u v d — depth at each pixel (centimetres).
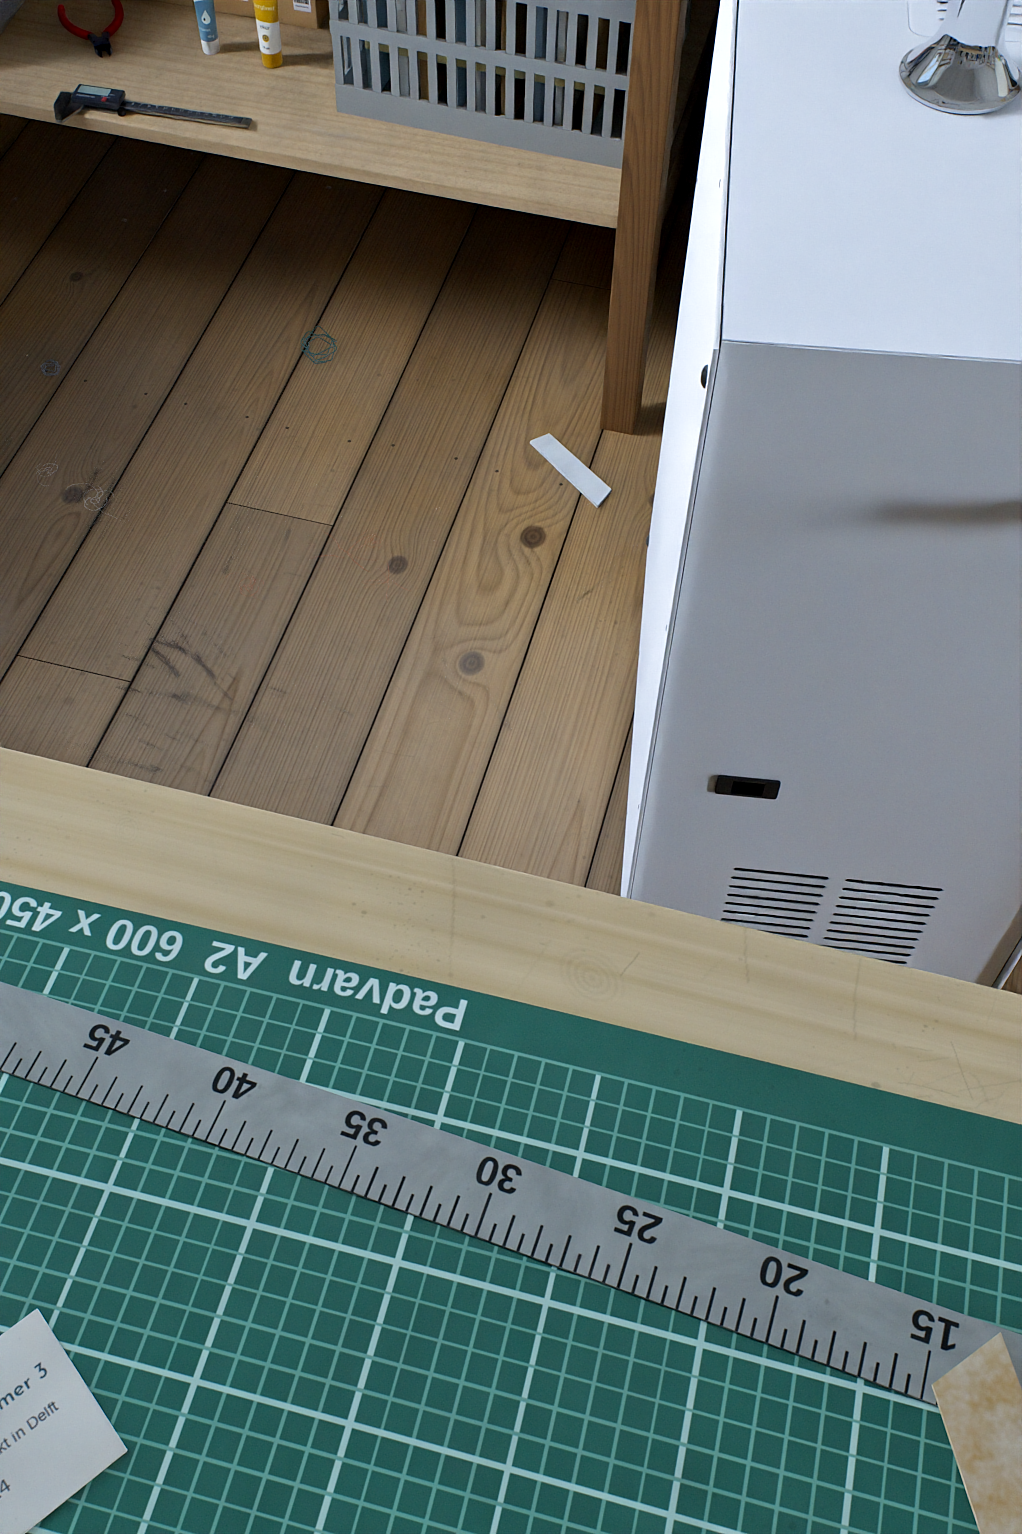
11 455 195.2
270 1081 53.7
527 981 56.5
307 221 222.6
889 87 101.5
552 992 56.3
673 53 156.9
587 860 162.2
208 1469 46.9
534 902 58.4
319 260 217.8
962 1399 48.0
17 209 223.1
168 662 176.7
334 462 195.4
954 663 108.1
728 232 92.9
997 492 94.7
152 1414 47.7
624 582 184.5
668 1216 51.2
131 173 228.3
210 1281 50.0
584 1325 49.3
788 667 110.4
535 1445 47.3
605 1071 54.2
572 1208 51.3
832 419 91.3
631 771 158.5
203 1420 47.6
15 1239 50.7
